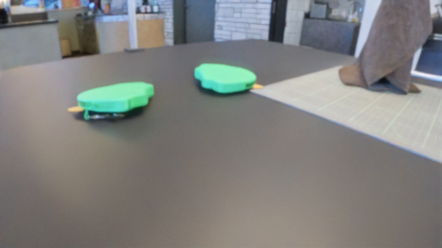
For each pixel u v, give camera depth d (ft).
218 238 0.520
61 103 1.276
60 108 1.209
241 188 0.674
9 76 1.896
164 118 1.100
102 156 0.814
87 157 0.805
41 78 1.789
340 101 1.311
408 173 0.708
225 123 1.057
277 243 0.502
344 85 1.620
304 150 0.854
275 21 7.104
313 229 0.531
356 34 8.680
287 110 1.198
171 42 11.596
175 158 0.811
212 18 9.923
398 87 1.460
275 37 7.379
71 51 18.158
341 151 0.844
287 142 0.908
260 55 2.646
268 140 0.922
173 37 11.348
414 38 1.364
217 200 0.632
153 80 1.670
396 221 0.532
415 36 1.363
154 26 5.903
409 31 1.352
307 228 0.535
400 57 1.388
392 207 0.576
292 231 0.530
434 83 1.845
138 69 1.977
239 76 1.455
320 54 2.932
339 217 0.560
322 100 1.318
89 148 0.859
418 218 0.536
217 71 1.508
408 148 0.836
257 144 0.895
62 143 0.886
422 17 1.356
